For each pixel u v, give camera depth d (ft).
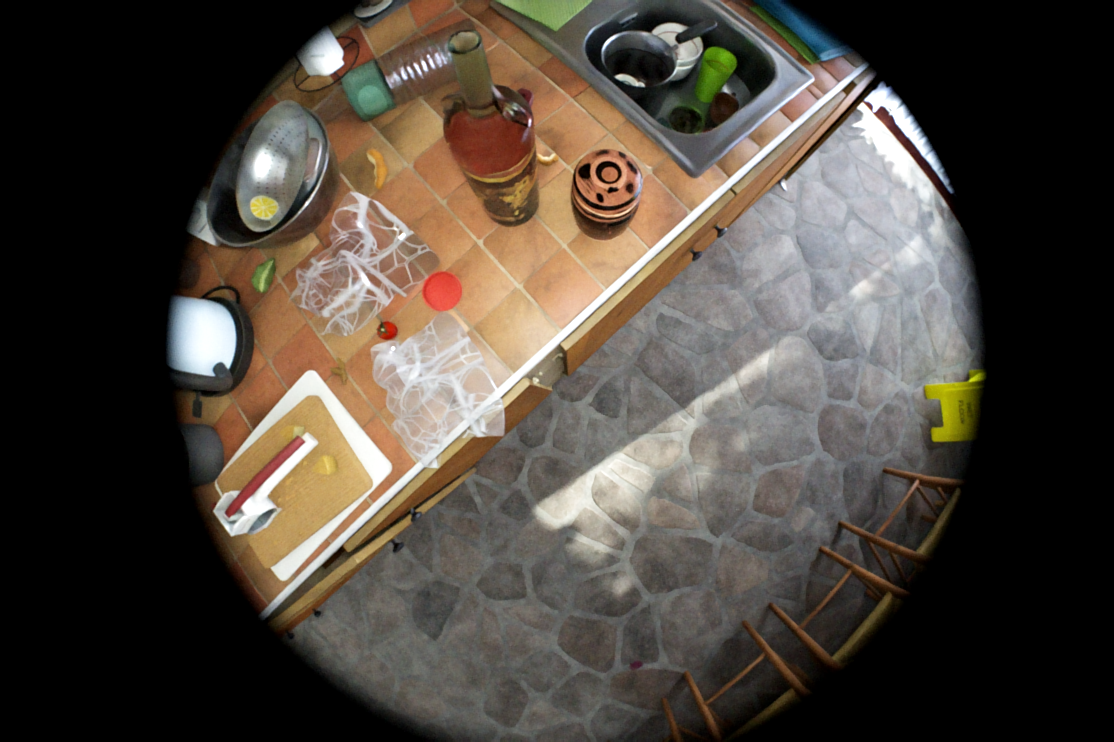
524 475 4.735
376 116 1.948
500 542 4.626
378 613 4.471
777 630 4.541
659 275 2.628
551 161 1.976
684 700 4.408
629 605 4.560
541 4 2.121
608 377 4.899
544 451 4.774
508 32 2.108
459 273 1.918
